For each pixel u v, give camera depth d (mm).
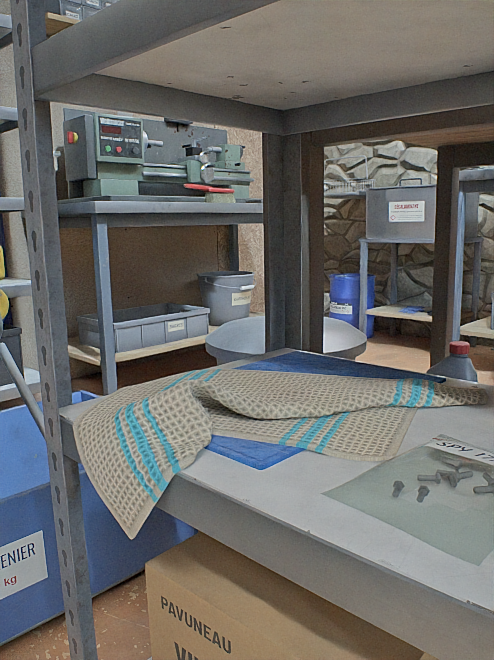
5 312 1038
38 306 552
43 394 574
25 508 882
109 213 1952
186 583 573
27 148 521
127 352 2172
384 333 3435
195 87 639
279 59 535
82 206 1928
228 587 565
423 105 639
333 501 380
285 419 523
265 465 433
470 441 477
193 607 560
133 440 481
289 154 802
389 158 3273
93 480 502
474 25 441
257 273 3376
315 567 342
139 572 1103
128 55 405
